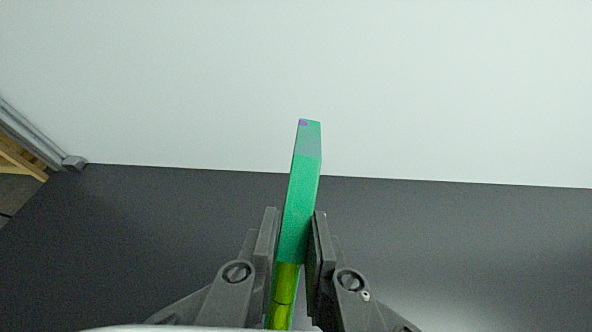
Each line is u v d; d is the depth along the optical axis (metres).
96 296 0.357
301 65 0.334
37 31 0.301
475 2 0.270
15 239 0.404
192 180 0.515
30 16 0.286
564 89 0.362
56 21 0.291
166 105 0.394
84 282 0.368
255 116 0.412
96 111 0.406
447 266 0.430
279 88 0.365
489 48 0.312
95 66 0.339
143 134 0.451
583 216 0.531
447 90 0.365
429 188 0.552
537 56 0.320
